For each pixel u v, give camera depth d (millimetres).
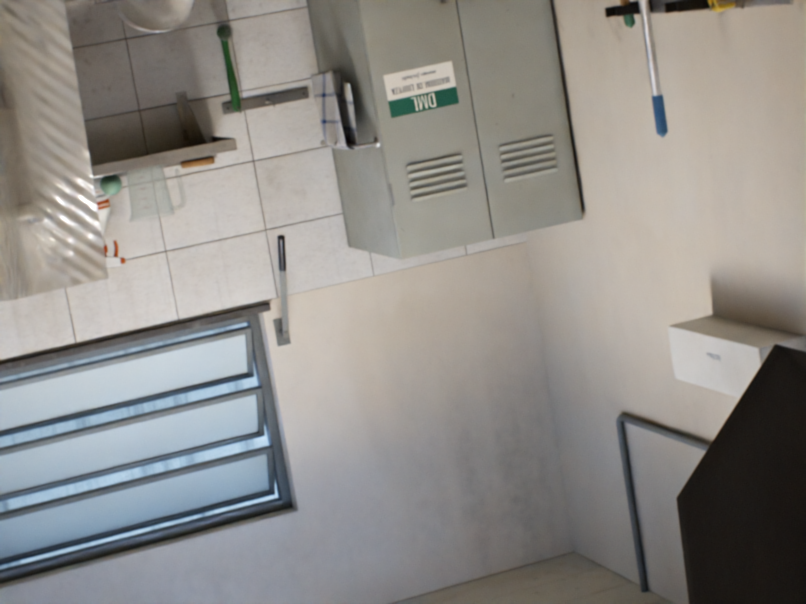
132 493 5681
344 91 5421
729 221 4753
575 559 6053
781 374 86
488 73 5362
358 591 5895
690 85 4791
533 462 6050
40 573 5609
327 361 5785
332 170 5721
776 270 4592
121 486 5645
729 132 4661
